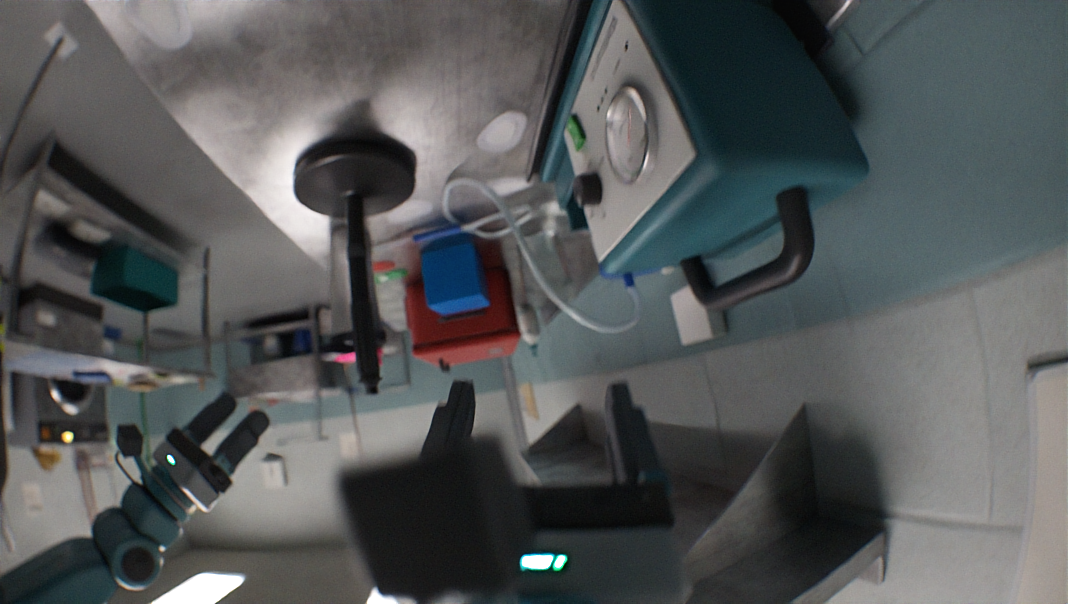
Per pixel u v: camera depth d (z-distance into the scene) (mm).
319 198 449
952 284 192
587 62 303
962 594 139
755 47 216
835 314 318
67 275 1401
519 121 440
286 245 2318
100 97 653
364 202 486
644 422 177
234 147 327
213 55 210
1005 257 142
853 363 300
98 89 619
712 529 317
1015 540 107
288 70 266
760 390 443
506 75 359
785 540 317
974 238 166
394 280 909
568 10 281
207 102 253
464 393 197
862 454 288
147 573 179
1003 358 148
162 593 1775
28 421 976
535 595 89
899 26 172
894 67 192
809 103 212
